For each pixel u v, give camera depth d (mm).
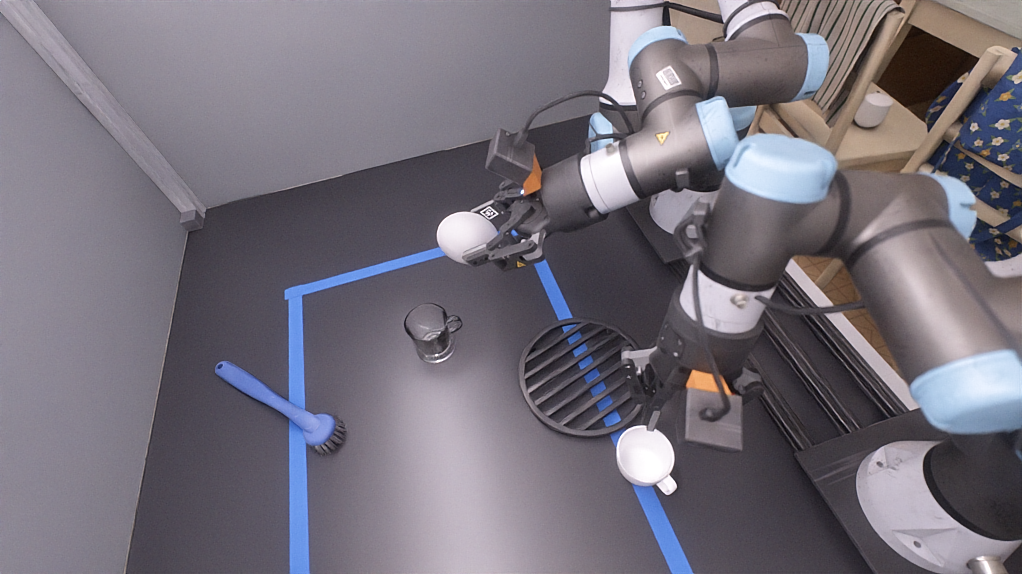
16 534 432
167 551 543
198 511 568
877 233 296
